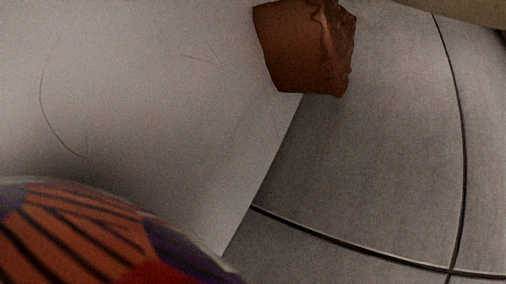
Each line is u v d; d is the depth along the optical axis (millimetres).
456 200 84
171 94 114
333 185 157
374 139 158
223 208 157
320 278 115
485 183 70
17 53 52
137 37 94
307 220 150
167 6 103
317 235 138
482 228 57
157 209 114
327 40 122
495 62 93
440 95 134
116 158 94
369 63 212
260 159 185
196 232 139
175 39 110
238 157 162
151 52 101
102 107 86
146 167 107
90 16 74
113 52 86
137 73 97
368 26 252
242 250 162
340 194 149
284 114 207
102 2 77
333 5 115
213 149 142
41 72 63
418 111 143
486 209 61
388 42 212
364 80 202
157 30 101
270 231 161
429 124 130
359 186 143
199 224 140
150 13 96
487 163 75
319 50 132
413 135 136
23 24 51
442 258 70
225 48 139
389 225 111
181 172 125
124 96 94
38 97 63
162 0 100
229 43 141
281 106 201
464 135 101
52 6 59
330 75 138
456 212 80
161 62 106
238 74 152
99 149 87
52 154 70
